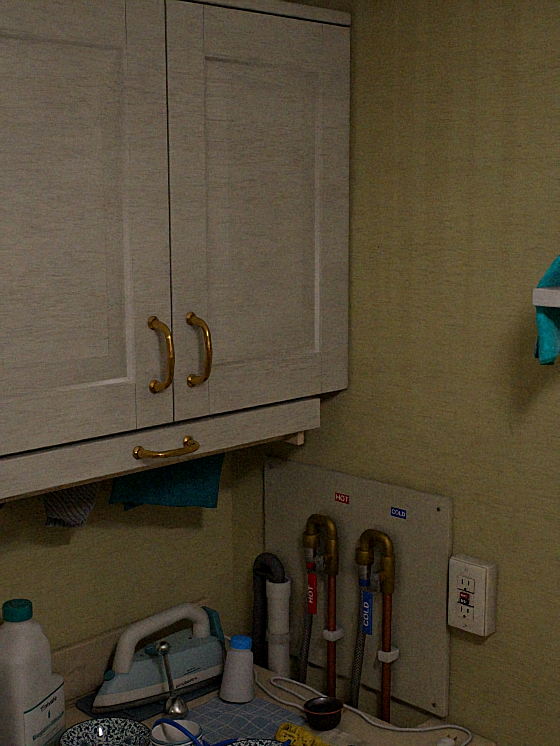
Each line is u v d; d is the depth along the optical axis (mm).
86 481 1586
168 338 1550
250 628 2188
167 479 1870
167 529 2068
